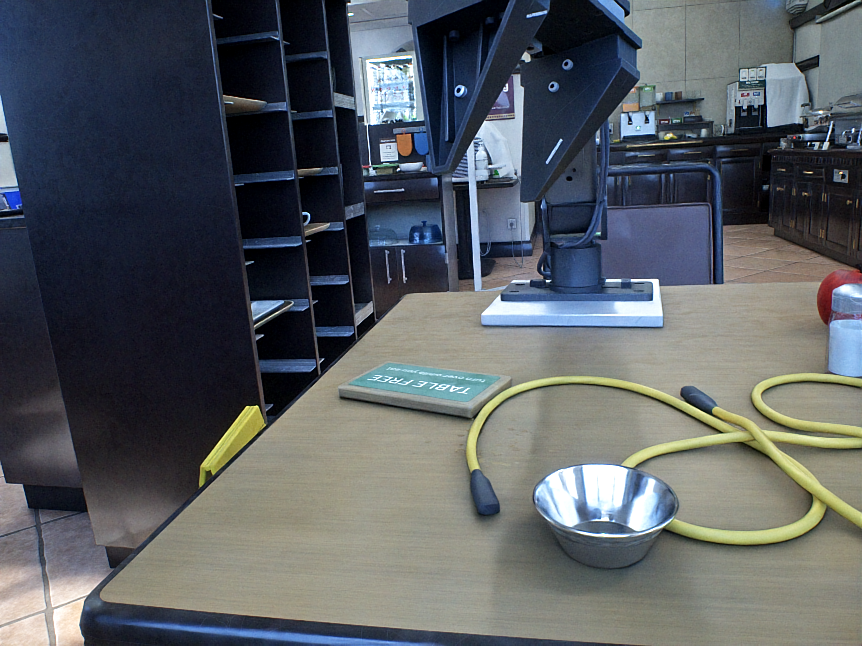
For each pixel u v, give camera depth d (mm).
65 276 1381
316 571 332
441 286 3755
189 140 1250
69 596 1476
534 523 361
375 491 409
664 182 6952
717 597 290
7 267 1680
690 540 334
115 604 315
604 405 518
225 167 1249
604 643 268
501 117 5618
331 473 437
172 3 1190
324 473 438
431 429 497
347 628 289
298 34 1809
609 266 1294
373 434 496
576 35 368
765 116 6663
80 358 1426
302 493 413
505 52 303
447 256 3706
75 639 1331
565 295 813
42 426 1788
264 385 1730
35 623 1387
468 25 321
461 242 5024
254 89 1536
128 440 1456
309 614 299
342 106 1929
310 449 477
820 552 314
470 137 326
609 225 1292
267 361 1708
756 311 761
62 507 1872
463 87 327
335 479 429
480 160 4016
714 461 414
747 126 6812
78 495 1848
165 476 1460
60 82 1272
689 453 427
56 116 1292
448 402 517
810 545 320
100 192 1315
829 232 4688
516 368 623
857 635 259
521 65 406
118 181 1301
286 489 420
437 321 824
